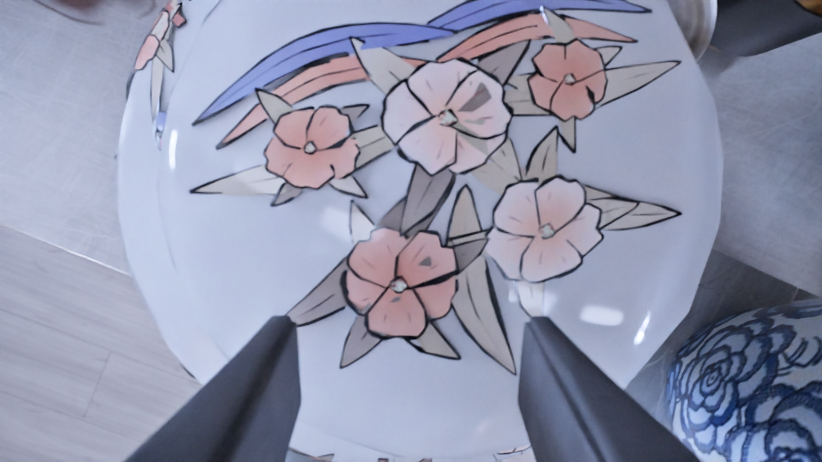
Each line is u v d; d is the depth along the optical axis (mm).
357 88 100
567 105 102
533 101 101
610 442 60
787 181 415
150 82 158
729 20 351
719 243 414
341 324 104
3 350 1240
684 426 346
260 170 101
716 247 414
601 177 105
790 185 416
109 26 367
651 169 108
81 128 370
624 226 106
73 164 371
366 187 100
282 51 100
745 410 286
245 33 103
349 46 99
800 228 419
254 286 105
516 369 108
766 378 284
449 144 99
